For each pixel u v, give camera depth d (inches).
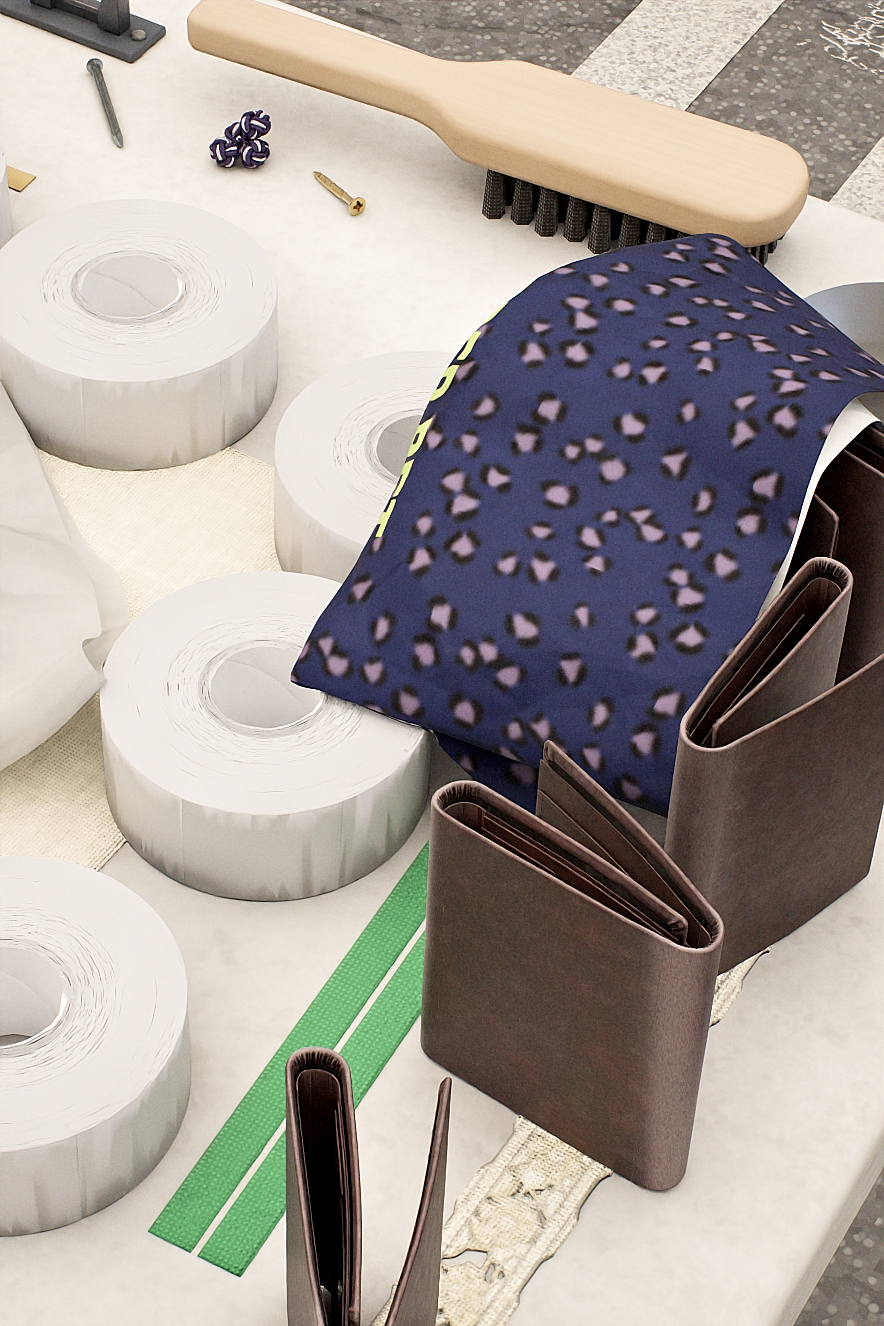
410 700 32.82
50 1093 29.52
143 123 43.34
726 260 36.00
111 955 30.74
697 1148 31.15
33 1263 29.91
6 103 43.57
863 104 94.11
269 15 42.75
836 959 32.97
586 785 29.33
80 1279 29.80
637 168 40.51
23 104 43.56
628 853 29.14
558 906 28.58
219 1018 32.11
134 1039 30.02
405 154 43.04
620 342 33.96
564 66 95.02
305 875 33.00
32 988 31.18
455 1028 31.07
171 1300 29.67
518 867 28.60
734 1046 32.09
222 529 37.40
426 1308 27.33
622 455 33.22
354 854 33.13
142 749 32.74
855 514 33.23
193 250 38.90
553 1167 30.87
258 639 33.98
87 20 44.83
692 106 93.74
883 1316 63.39
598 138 40.96
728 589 32.03
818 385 32.68
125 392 37.12
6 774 34.42
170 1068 30.03
